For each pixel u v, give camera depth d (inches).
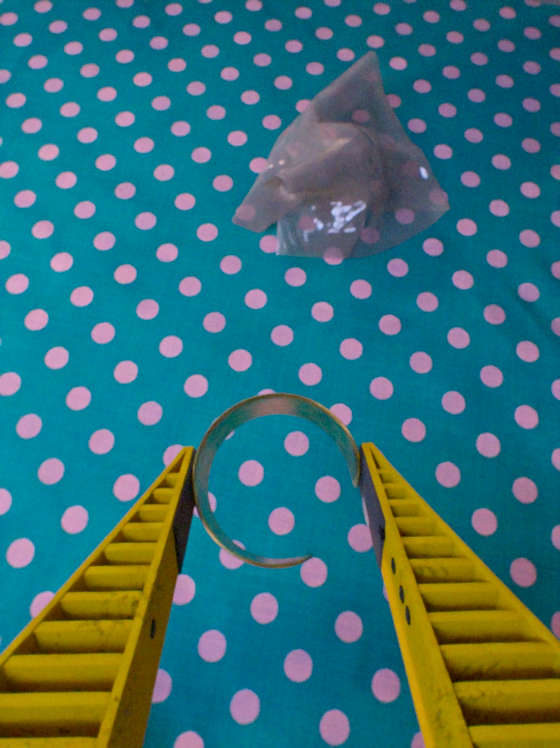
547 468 15.35
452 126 20.62
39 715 3.90
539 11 23.58
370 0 23.55
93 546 14.18
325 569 14.11
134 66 21.48
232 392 16.02
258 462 15.20
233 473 15.05
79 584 5.09
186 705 12.80
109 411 15.68
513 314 17.36
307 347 16.68
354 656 13.31
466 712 3.98
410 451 15.44
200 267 17.75
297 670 13.16
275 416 15.76
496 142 20.35
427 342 16.86
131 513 6.02
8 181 18.98
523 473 15.27
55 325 16.75
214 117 20.47
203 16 22.81
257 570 14.05
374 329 17.00
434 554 5.57
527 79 21.80
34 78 21.06
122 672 4.09
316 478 15.06
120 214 18.53
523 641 4.62
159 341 16.63
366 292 17.54
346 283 17.65
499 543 14.49
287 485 14.96
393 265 17.99
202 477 7.56
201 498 7.26
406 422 15.79
